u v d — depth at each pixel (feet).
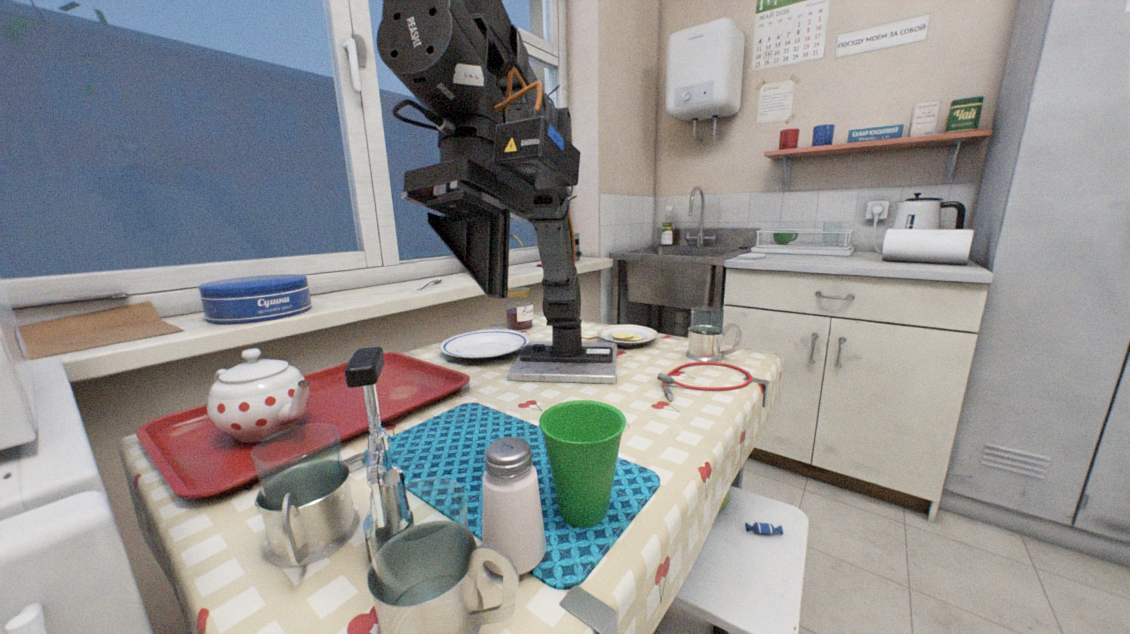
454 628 0.926
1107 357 3.688
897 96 5.383
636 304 7.619
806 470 5.336
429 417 2.054
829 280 4.591
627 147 6.660
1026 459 4.141
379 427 1.145
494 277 1.154
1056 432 3.978
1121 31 3.299
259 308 2.711
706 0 6.500
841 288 4.538
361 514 1.390
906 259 4.583
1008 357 4.074
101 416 2.357
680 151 7.225
